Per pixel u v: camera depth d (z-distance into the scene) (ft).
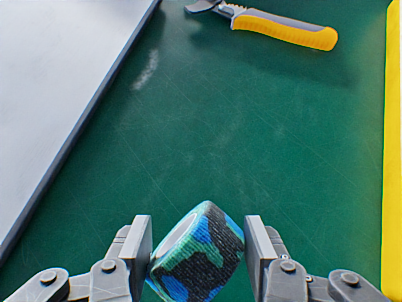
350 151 0.889
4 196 0.759
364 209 0.807
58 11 1.085
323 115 0.946
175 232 0.508
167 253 0.406
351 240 0.767
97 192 0.806
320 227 0.780
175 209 0.791
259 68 1.029
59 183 0.814
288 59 1.053
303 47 1.084
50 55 0.985
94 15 1.081
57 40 1.017
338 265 0.737
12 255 0.724
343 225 0.784
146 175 0.833
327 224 0.784
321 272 0.729
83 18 1.072
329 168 0.861
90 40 1.022
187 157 0.863
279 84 0.999
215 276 0.383
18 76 0.940
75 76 0.947
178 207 0.794
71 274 0.709
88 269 0.715
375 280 0.724
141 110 0.933
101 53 0.996
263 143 0.892
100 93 0.912
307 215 0.794
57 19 1.065
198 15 1.145
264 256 0.349
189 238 0.389
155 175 0.834
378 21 1.162
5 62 0.965
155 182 0.824
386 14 1.183
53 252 0.731
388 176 0.816
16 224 0.721
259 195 0.816
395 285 0.660
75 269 0.714
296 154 0.878
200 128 0.909
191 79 0.997
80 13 1.083
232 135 0.902
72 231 0.756
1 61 0.966
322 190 0.828
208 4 1.117
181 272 0.381
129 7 1.106
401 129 0.821
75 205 0.787
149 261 0.451
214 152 0.873
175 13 1.146
